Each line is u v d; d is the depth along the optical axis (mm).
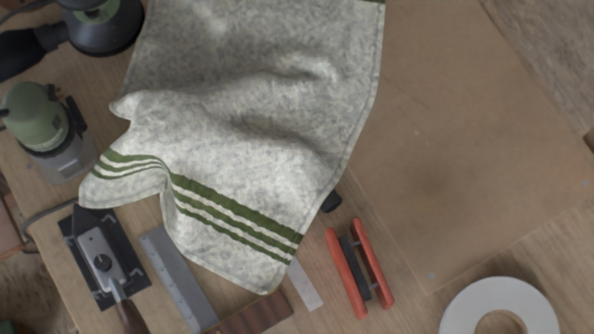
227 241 1136
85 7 1097
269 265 1125
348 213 1150
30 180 1167
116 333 1104
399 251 1132
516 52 1218
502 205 1146
